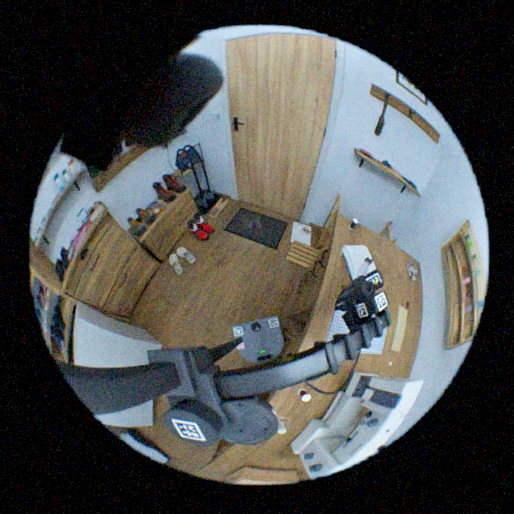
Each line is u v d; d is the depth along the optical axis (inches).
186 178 61.38
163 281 49.88
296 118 28.38
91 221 19.59
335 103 18.65
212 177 64.38
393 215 35.89
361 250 21.98
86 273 19.44
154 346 31.53
